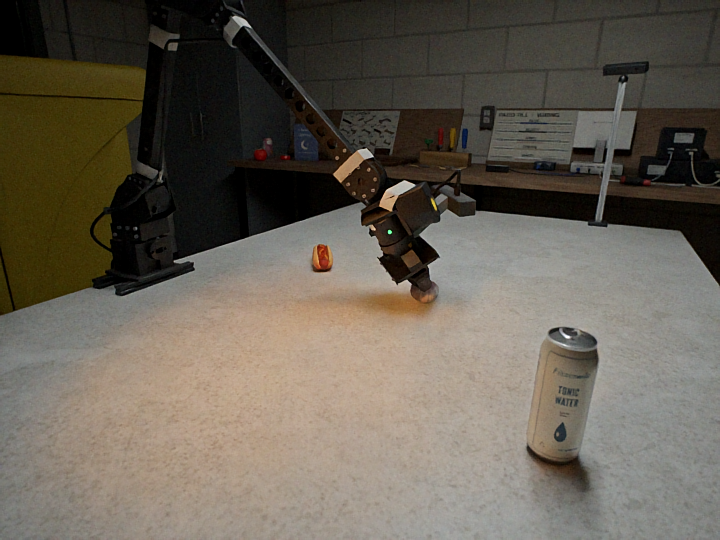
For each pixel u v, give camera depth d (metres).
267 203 3.054
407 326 0.729
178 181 3.164
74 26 2.526
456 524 0.368
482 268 1.025
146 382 0.565
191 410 0.511
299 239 1.264
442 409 0.518
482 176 1.895
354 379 0.577
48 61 1.605
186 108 2.921
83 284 1.896
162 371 0.590
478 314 0.777
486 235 1.329
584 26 2.118
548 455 0.426
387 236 0.737
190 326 0.721
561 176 1.932
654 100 2.061
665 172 1.768
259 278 0.946
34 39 2.352
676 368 0.608
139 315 0.760
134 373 0.585
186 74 2.836
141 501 0.387
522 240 1.276
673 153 1.741
